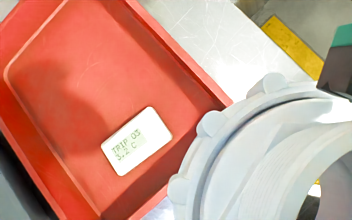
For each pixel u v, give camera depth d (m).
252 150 0.085
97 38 0.495
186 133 0.444
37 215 0.467
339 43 0.068
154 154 0.453
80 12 0.509
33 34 0.526
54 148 0.496
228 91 0.439
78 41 0.504
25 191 0.487
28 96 0.519
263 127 0.086
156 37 0.454
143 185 0.453
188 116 0.446
